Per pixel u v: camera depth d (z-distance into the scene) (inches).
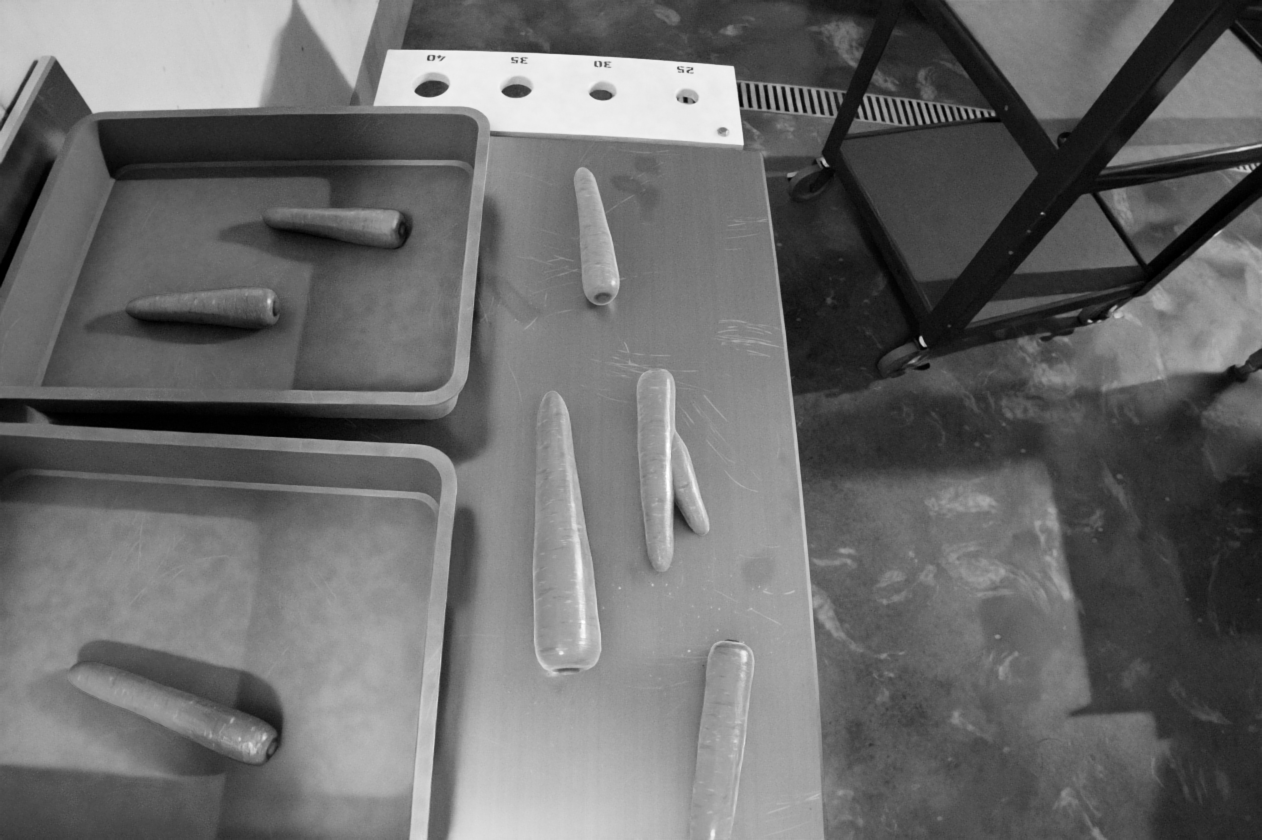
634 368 24.63
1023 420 64.93
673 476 22.31
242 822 17.97
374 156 27.15
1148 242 75.90
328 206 26.38
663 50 81.67
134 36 29.84
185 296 23.25
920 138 68.34
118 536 20.82
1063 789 51.68
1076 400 66.32
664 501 21.86
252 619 20.21
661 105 29.87
